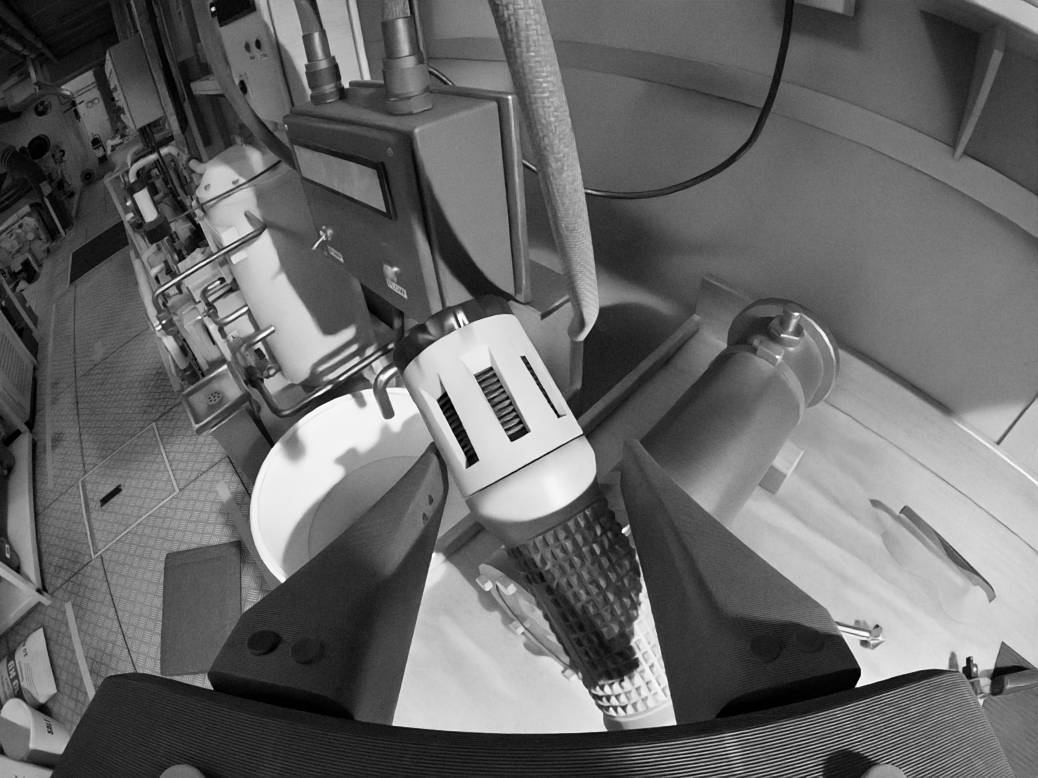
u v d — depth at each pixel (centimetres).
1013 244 25.4
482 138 33.4
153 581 131.9
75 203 506.5
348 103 38.1
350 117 34.3
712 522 8.0
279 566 55.1
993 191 24.7
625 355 78.1
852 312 43.8
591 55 48.8
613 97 51.1
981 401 34.7
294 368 113.1
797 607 5.6
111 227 386.7
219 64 42.3
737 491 32.7
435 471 11.0
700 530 7.8
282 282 94.6
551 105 17.3
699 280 58.4
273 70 50.0
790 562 38.9
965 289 31.7
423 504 9.6
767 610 5.7
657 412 52.6
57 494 158.1
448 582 41.5
